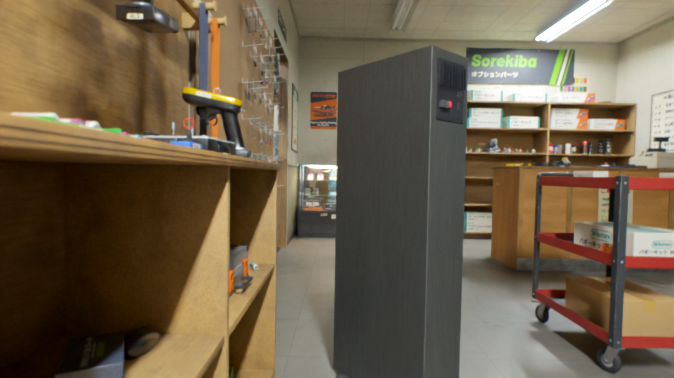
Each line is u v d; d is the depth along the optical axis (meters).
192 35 1.472
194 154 0.568
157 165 0.783
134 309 0.794
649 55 4.914
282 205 4.391
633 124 5.133
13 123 0.250
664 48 4.689
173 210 0.787
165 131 1.241
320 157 5.520
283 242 4.407
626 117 5.260
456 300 1.375
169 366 0.663
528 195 3.486
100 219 0.787
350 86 1.521
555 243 2.034
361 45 5.461
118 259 0.790
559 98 5.182
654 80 4.830
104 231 0.788
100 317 0.795
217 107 1.079
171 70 1.278
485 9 4.457
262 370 1.441
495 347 1.902
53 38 0.749
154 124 1.166
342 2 4.337
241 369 1.446
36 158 0.495
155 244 0.789
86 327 0.796
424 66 1.255
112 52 0.944
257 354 1.445
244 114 2.254
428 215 1.253
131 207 0.786
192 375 0.635
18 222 0.673
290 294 2.686
